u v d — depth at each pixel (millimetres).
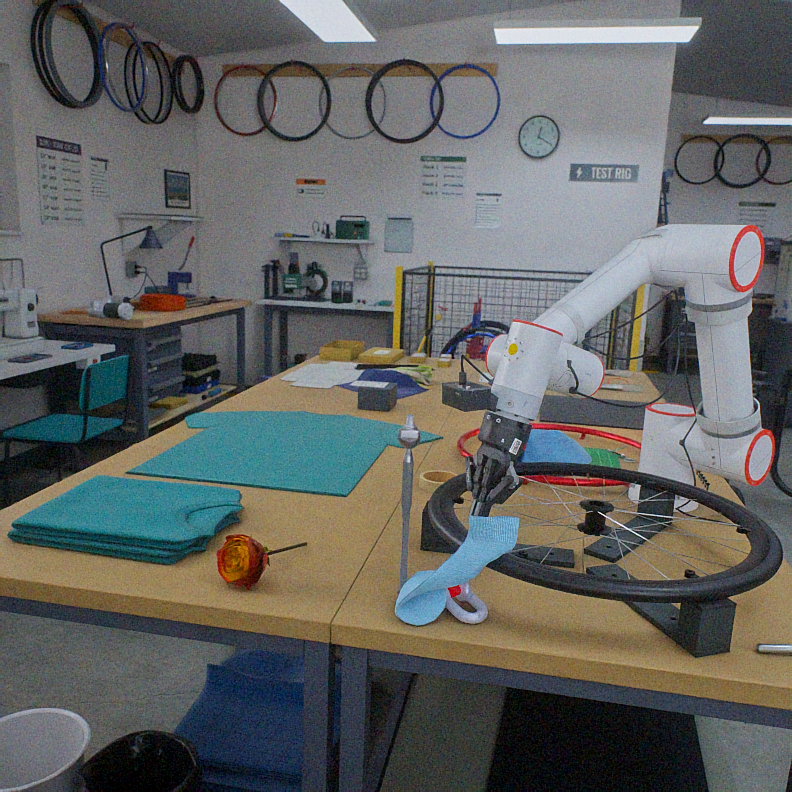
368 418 2297
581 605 1160
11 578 1177
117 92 4956
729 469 1472
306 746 1165
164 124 5583
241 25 5258
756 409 1481
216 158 6087
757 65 6900
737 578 1049
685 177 8671
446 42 5560
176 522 1337
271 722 2053
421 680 1694
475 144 5665
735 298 1310
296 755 1922
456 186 5751
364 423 2215
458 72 5568
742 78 7441
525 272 5782
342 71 5733
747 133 8211
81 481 1631
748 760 2090
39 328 4368
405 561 1129
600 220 5597
